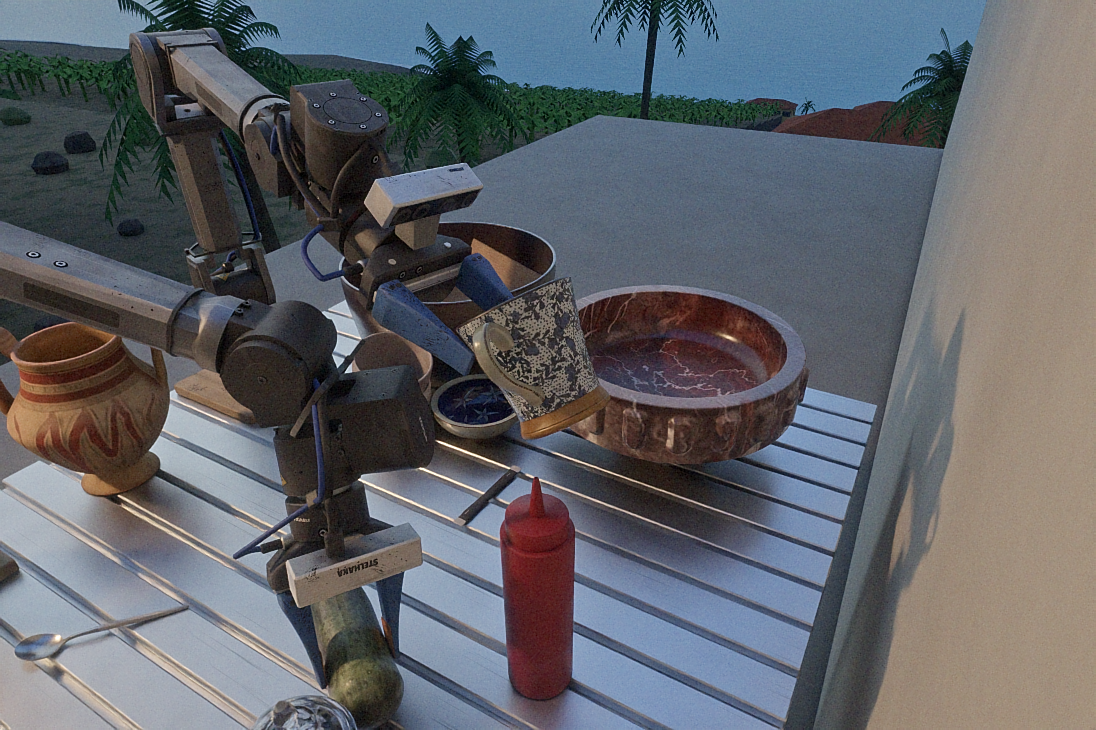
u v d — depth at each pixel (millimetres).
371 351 861
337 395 514
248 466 817
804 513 741
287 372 461
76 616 632
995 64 1360
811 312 2746
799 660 587
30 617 632
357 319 910
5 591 658
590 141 5288
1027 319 368
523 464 816
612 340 925
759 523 729
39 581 669
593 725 539
